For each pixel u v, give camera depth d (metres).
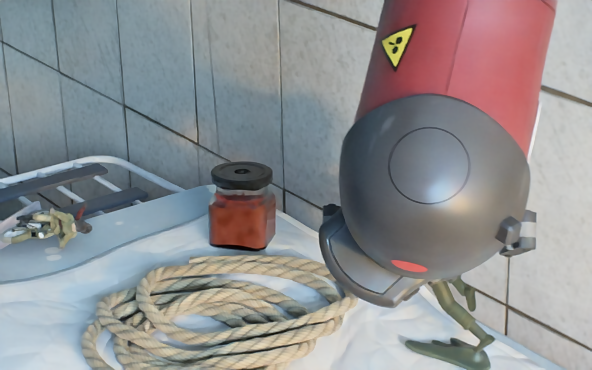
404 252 0.677
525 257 1.138
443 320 1.135
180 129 1.545
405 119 0.661
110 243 1.285
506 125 0.670
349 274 0.777
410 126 0.659
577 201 1.073
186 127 1.532
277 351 1.053
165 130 1.574
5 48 1.869
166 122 1.566
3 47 1.874
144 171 1.471
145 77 1.578
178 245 1.272
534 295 1.142
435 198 0.651
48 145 1.843
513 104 0.673
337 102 1.292
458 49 0.668
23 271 1.236
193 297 1.138
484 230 0.664
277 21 1.337
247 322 1.140
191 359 1.069
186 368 1.035
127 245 1.274
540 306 1.139
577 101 1.047
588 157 1.052
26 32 1.803
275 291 1.165
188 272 1.205
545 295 1.131
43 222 1.292
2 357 1.088
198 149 1.524
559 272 1.111
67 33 1.708
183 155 1.556
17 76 1.863
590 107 1.038
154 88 1.568
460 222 0.655
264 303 1.137
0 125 1.954
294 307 1.142
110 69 1.641
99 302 1.130
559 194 1.087
